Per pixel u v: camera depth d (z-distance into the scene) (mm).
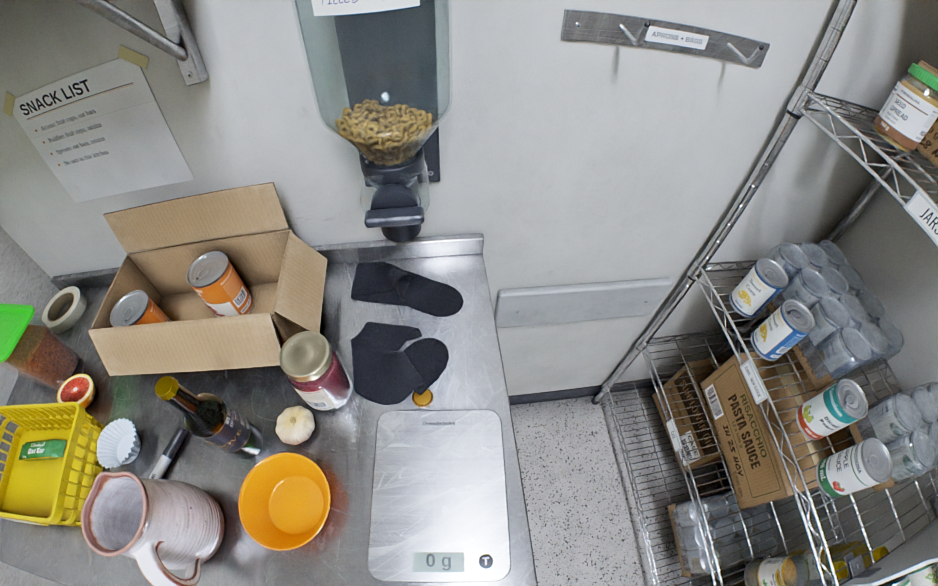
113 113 414
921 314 508
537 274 803
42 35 299
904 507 495
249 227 553
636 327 1036
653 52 429
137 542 272
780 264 646
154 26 341
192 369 490
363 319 616
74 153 445
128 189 521
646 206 662
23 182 459
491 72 454
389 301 635
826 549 393
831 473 435
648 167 589
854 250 683
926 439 374
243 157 516
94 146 446
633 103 494
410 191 401
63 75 351
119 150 462
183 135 469
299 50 405
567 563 1077
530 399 1407
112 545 277
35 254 593
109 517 305
